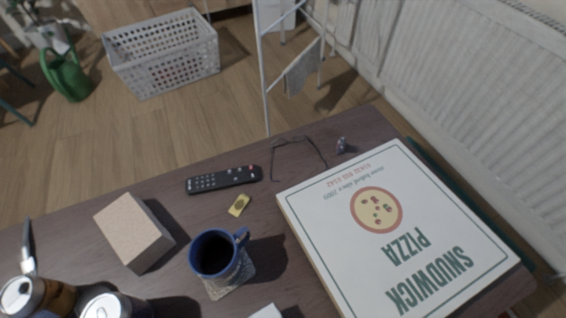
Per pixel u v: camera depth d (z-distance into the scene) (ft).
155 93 4.872
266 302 1.531
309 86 4.924
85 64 5.650
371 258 1.522
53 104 4.881
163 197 1.971
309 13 6.135
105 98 4.928
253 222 1.832
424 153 3.539
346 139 2.253
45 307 1.351
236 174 2.018
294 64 3.485
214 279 1.362
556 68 2.083
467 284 1.421
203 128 4.366
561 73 2.055
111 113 4.669
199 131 4.329
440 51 3.032
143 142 4.226
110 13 5.273
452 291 1.403
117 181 3.791
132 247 1.565
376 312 1.358
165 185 2.034
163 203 1.941
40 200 3.639
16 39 6.049
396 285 1.431
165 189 2.013
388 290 1.418
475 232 1.591
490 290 1.526
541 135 2.349
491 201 3.363
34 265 1.693
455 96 3.039
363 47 4.328
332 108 4.551
